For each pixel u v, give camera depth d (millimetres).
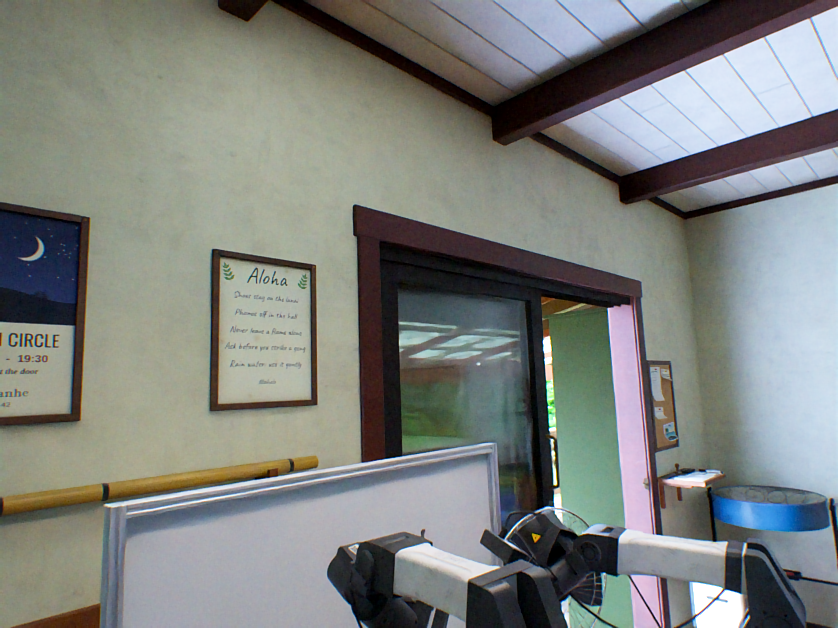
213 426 1315
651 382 3125
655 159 2940
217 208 1390
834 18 1829
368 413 1635
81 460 1113
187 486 1217
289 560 909
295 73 1616
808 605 3239
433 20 1764
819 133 2490
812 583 3233
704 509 3504
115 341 1185
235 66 1476
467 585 569
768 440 3441
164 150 1311
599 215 2941
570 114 2109
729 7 1673
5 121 1092
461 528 1227
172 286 1286
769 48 1983
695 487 3441
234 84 1467
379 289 1727
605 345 3328
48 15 1169
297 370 1491
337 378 1590
